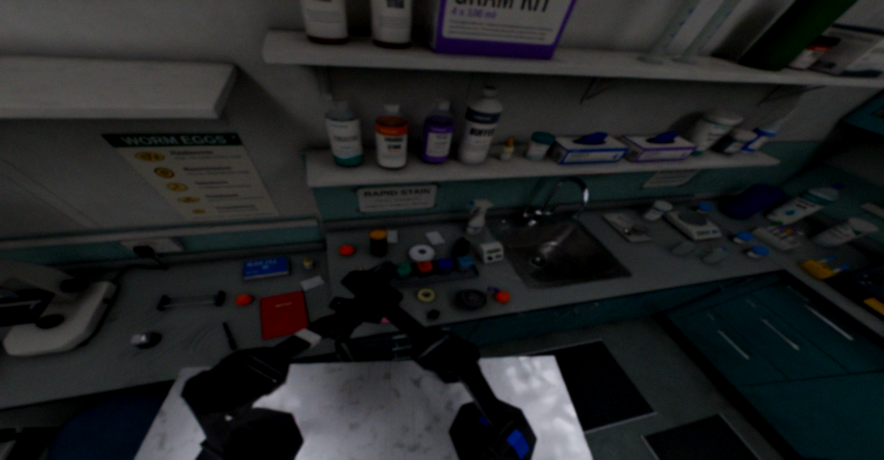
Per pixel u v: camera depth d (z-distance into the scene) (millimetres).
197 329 1042
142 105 475
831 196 1493
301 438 700
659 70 690
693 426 1602
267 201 1050
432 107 861
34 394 860
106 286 1071
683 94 1008
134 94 501
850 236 1412
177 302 1108
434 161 878
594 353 1856
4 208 869
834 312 1223
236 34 623
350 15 633
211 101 510
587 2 703
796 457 1505
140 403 1050
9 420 1090
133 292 1120
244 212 1075
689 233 1432
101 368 925
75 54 599
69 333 940
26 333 928
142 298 1106
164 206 981
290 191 1034
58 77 522
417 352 569
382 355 1385
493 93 740
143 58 626
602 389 1699
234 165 895
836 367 1273
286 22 622
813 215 1640
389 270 813
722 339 1672
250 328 1063
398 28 564
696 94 1019
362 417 750
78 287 991
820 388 1331
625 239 1391
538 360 902
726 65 811
